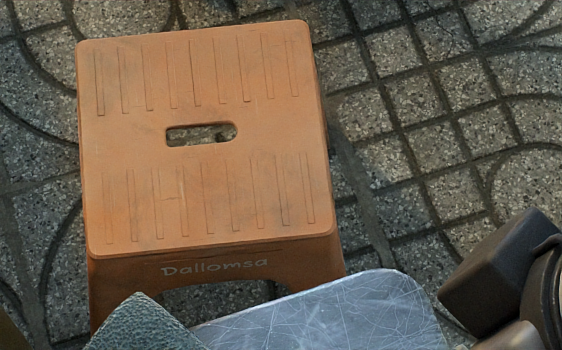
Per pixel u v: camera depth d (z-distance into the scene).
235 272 1.419
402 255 1.658
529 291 0.450
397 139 1.719
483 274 0.459
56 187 1.695
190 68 1.442
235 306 1.634
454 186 1.693
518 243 0.462
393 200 1.686
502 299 0.461
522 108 1.735
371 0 1.797
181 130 1.725
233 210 1.378
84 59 1.447
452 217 1.677
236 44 1.453
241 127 1.415
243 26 1.462
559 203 1.684
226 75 1.439
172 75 1.438
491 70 1.756
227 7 1.793
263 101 1.427
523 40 1.773
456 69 1.757
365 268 1.652
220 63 1.443
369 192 1.691
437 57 1.764
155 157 1.402
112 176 1.394
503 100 1.739
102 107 1.424
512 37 1.775
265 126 1.416
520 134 1.721
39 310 1.633
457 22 1.784
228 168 1.396
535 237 0.466
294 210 1.379
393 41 1.773
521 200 1.686
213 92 1.431
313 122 1.417
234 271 1.414
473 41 1.773
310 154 1.403
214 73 1.440
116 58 1.447
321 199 1.384
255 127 1.415
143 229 1.372
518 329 0.445
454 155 1.710
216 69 1.440
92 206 1.382
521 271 0.457
